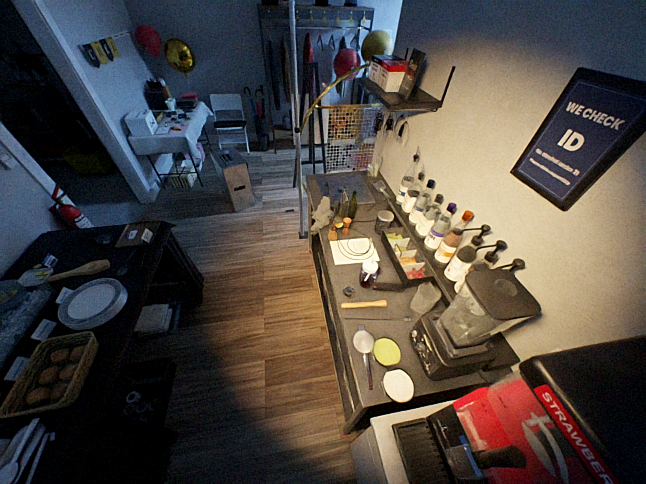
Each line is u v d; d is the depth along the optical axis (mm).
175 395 1621
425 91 1271
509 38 808
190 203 3065
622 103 555
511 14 793
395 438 765
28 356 1076
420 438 742
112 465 1010
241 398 1615
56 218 1758
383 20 3484
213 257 2457
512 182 851
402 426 764
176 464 1388
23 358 1042
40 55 3146
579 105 631
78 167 3317
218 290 2189
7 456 849
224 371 1727
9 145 1492
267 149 4094
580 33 627
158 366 1714
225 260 2433
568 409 309
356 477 1283
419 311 1072
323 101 2540
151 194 3026
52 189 1734
